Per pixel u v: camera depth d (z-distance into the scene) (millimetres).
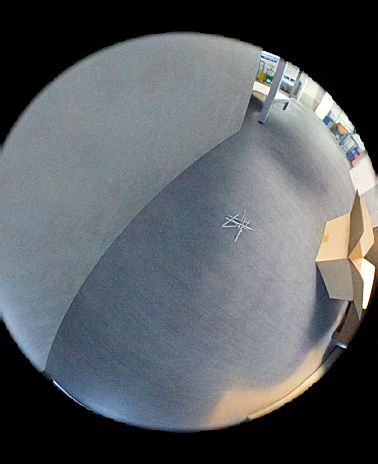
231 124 350
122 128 132
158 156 250
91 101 59
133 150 186
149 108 130
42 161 63
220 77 118
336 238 217
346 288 127
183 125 218
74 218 173
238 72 104
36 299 125
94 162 141
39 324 130
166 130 201
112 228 301
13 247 57
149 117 147
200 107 194
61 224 151
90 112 72
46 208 107
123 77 53
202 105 190
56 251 164
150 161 244
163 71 70
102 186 189
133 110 116
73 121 64
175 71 77
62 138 69
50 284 172
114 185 213
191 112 195
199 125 252
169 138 227
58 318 245
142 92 94
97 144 122
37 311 127
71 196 142
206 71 93
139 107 117
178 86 113
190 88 128
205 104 192
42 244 123
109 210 249
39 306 137
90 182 160
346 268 133
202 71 91
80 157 114
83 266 277
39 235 111
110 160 164
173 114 173
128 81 63
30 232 90
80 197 160
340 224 213
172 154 281
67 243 186
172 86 108
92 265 317
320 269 273
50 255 151
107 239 311
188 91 134
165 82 94
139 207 344
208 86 138
